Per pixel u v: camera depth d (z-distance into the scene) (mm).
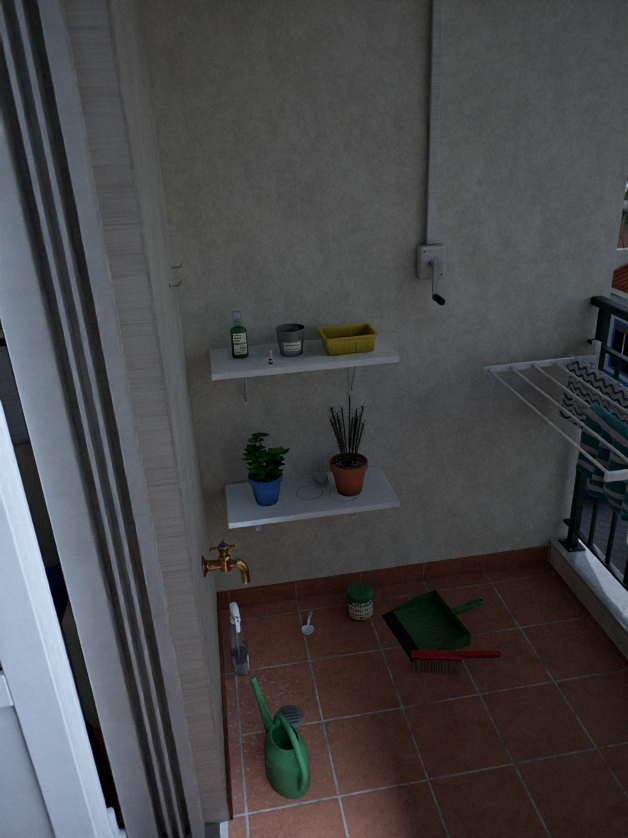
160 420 1253
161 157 1820
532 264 2126
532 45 1863
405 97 1862
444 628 2329
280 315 2055
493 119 1926
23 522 1220
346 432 2260
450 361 2217
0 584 1203
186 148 1821
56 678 1330
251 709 2053
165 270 1553
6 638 1251
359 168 1918
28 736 1355
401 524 2454
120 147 1055
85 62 1001
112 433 1247
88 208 1037
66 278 1110
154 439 1266
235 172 1867
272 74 1783
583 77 1920
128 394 1181
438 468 2381
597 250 2144
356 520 2413
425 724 1978
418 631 2319
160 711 1499
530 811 1725
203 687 1536
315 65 1792
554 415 2372
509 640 2269
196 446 2133
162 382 1223
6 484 1161
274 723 1814
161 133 1796
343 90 1828
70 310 1132
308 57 1781
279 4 1721
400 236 2018
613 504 1787
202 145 1825
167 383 1251
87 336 1123
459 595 2486
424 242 2032
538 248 2108
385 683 2123
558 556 2562
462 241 2057
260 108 1812
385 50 1805
